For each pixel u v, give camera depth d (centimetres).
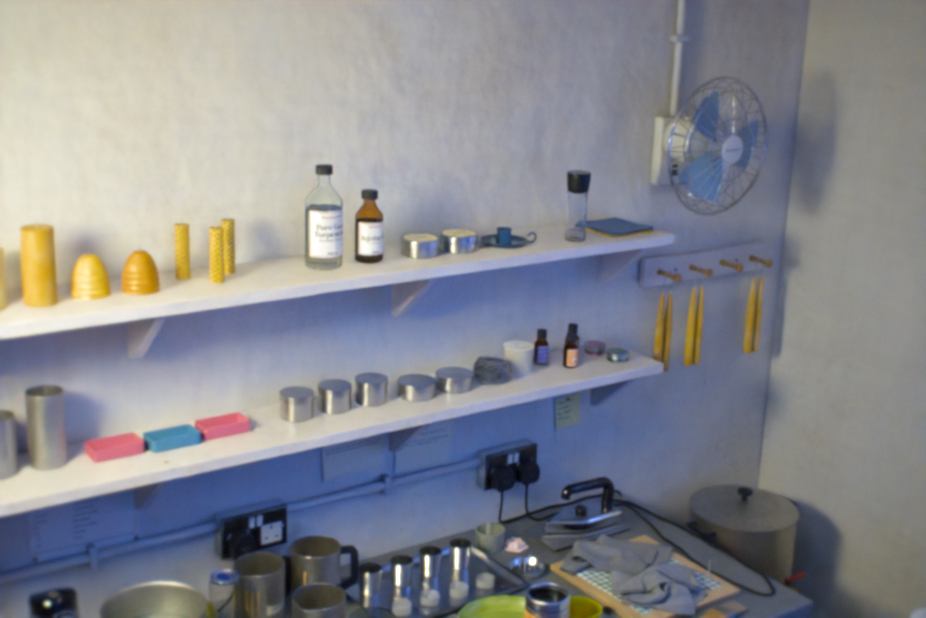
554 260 264.2
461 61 263.1
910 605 316.4
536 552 285.8
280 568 251.0
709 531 312.6
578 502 312.1
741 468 348.5
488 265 254.4
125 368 236.6
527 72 273.5
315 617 231.9
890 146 304.3
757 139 320.2
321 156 249.6
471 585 269.4
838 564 333.7
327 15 242.8
